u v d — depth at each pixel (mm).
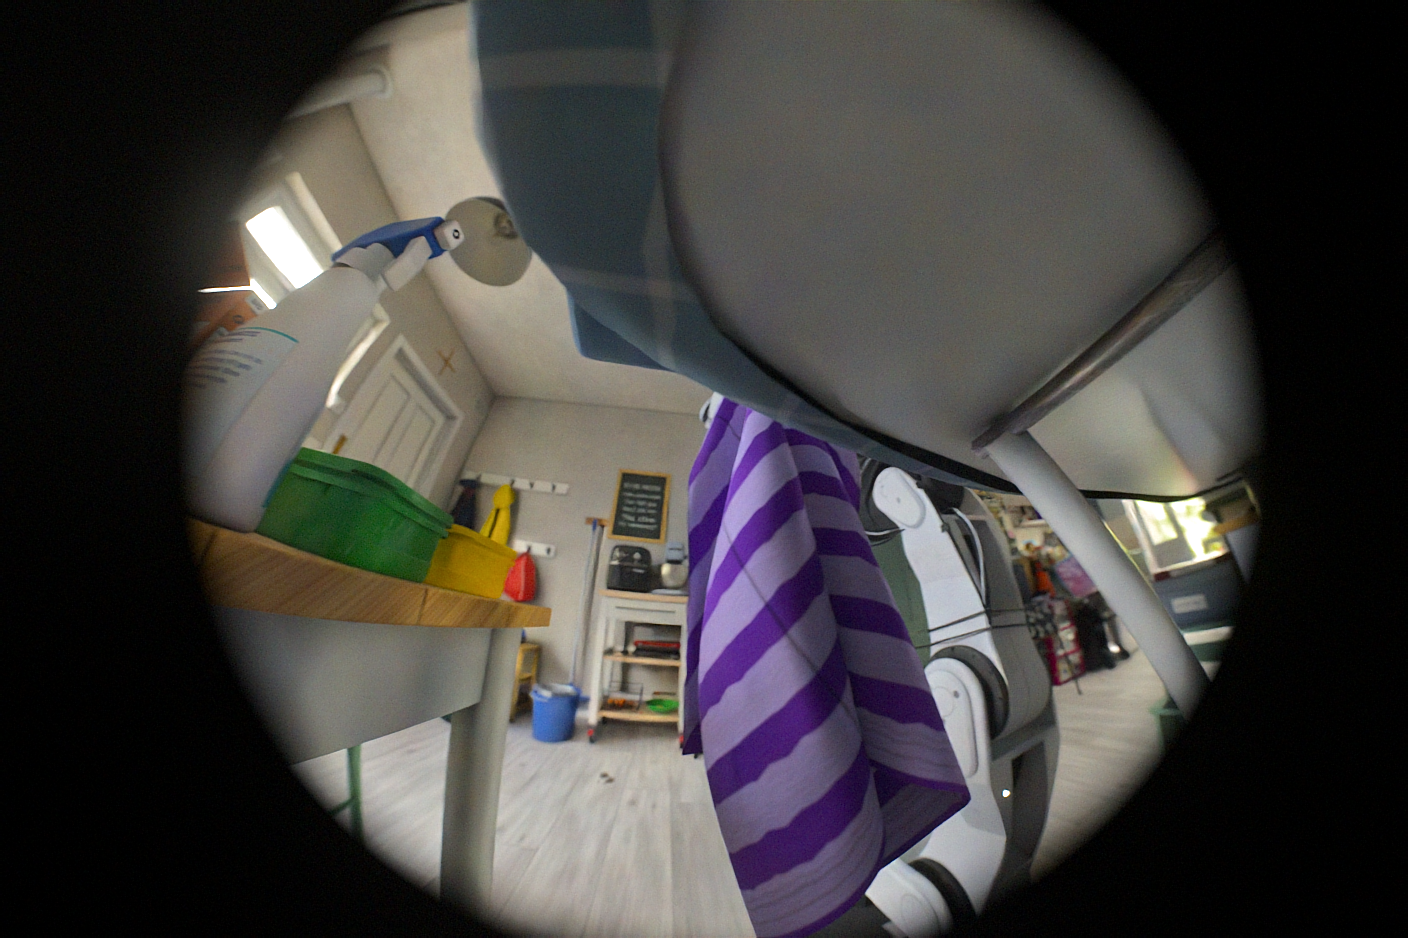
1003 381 108
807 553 138
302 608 78
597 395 2828
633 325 92
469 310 1940
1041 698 263
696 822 714
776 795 81
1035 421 108
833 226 67
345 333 117
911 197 58
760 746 93
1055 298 73
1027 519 2491
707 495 203
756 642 117
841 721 93
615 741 1341
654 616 1669
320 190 773
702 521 192
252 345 71
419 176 1116
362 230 1072
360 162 910
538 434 2679
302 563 82
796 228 68
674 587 1813
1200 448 147
